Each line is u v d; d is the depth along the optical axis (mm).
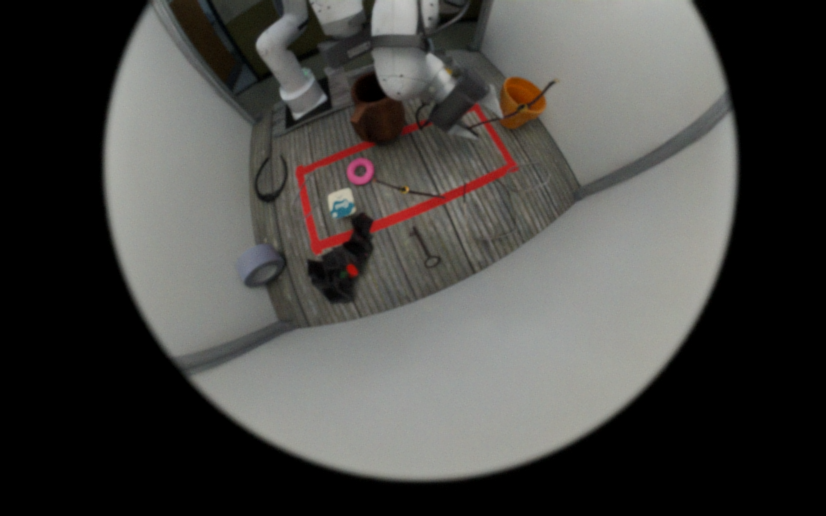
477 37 643
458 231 426
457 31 2338
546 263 241
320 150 500
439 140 521
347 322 318
